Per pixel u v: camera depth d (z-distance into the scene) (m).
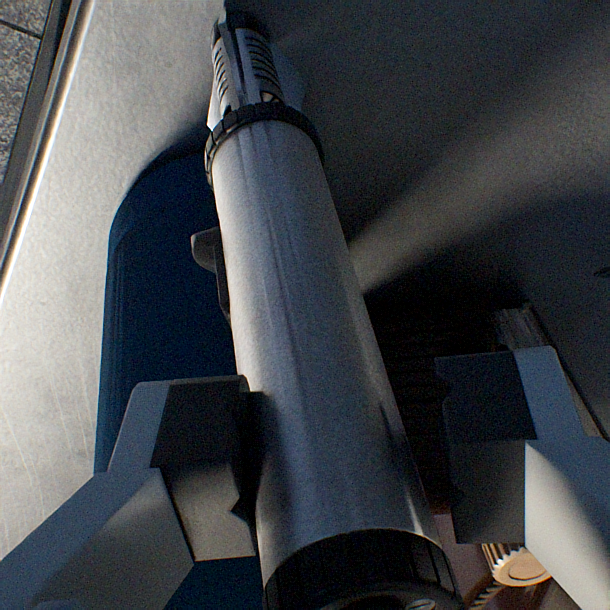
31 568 0.082
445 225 0.259
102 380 0.186
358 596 0.085
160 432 0.096
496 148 0.242
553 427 0.087
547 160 0.248
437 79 0.224
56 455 0.306
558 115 0.238
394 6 0.209
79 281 0.253
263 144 0.147
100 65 0.208
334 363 0.105
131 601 0.092
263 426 0.102
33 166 0.226
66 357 0.273
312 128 0.159
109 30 0.203
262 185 0.138
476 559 0.237
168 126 0.222
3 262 0.246
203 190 0.209
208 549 0.101
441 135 0.236
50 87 0.227
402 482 0.093
